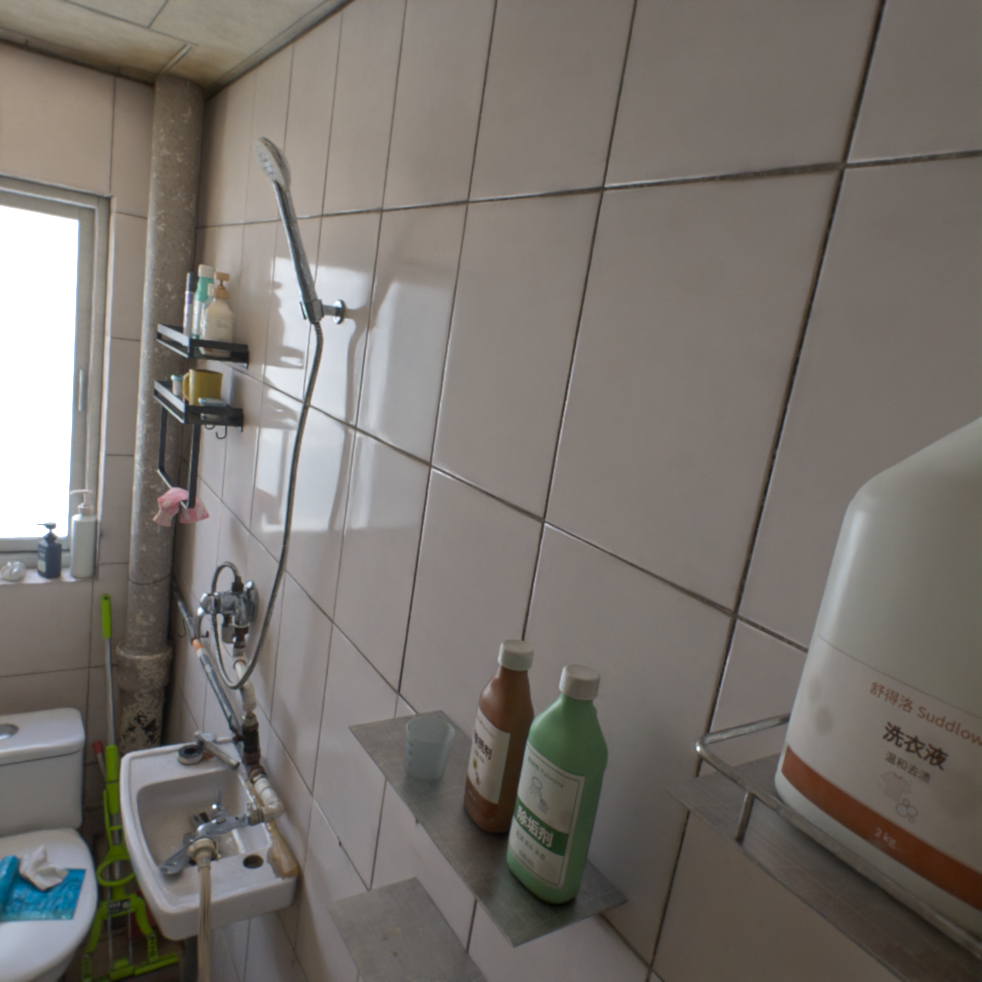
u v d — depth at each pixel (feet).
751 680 1.887
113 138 6.453
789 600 1.799
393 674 3.535
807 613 1.760
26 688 7.248
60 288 6.992
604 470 2.341
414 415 3.386
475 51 2.987
